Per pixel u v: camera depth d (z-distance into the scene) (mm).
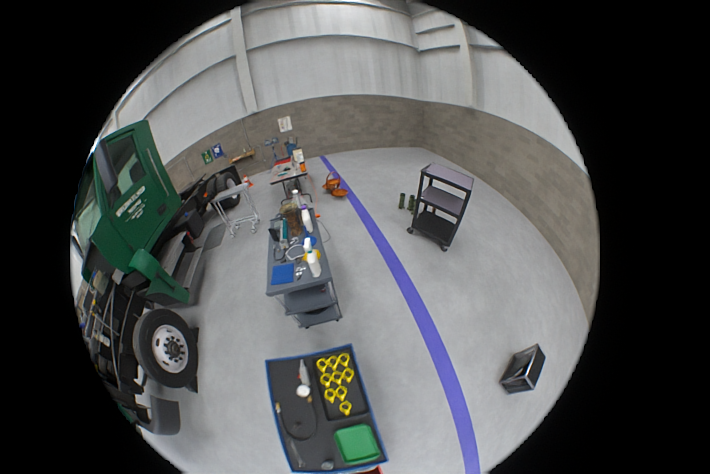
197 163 4453
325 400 551
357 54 2872
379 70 3476
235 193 2440
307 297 1384
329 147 5784
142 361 540
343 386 592
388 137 5816
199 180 3123
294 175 2770
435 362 1240
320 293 1396
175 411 521
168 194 1505
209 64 1619
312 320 1604
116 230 587
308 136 5261
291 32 1671
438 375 1138
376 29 1732
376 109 4805
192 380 1121
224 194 2447
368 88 4158
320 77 3596
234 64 2155
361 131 5484
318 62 3060
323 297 1368
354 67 3358
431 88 3626
